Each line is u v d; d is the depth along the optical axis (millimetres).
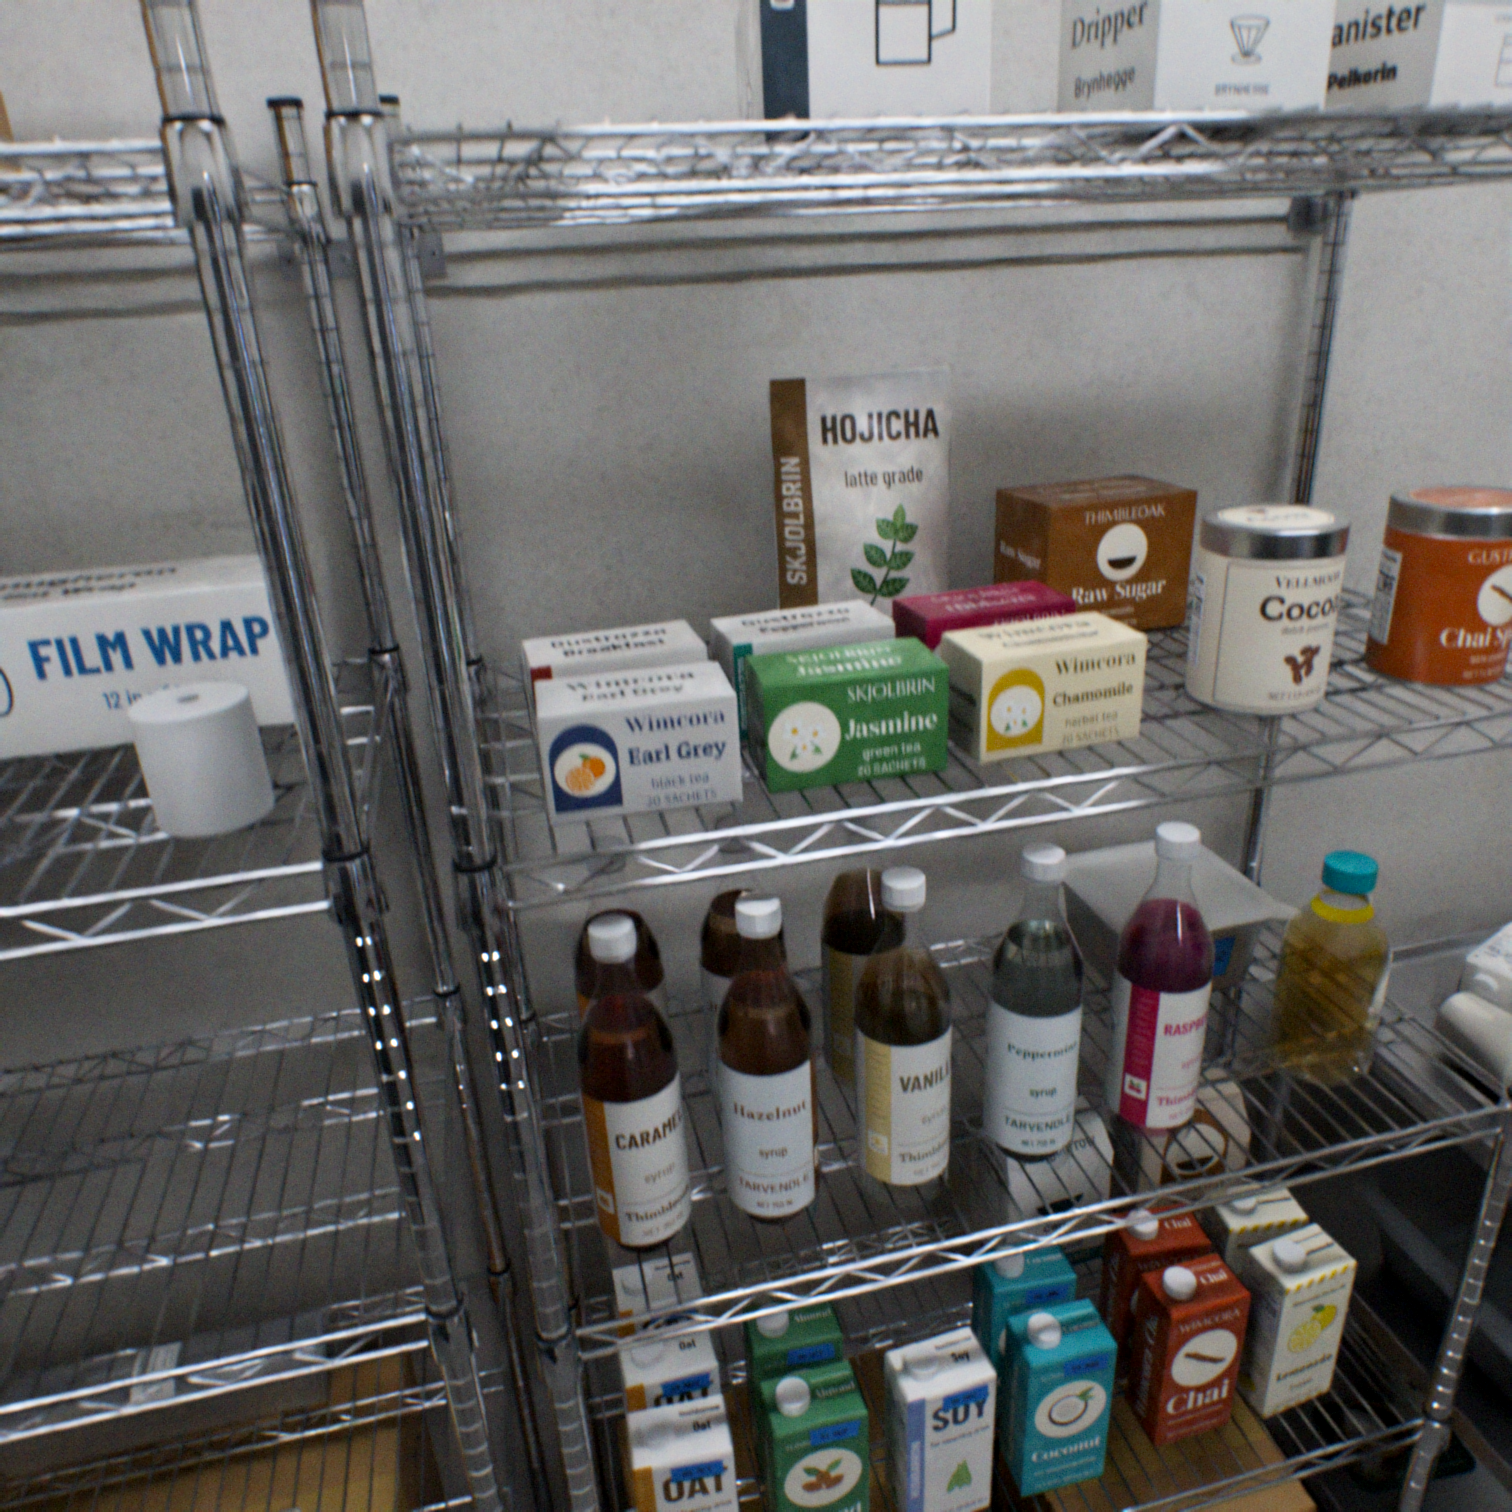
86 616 816
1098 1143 1346
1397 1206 1482
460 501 1048
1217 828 1407
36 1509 1161
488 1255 1322
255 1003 1185
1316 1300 1155
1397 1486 1546
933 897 1342
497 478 1048
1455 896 1554
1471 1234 1107
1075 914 1268
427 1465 1352
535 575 1090
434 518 610
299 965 1181
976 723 793
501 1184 1347
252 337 558
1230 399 1196
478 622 1093
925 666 761
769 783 768
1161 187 782
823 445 983
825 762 770
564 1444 891
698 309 1036
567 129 564
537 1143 782
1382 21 776
